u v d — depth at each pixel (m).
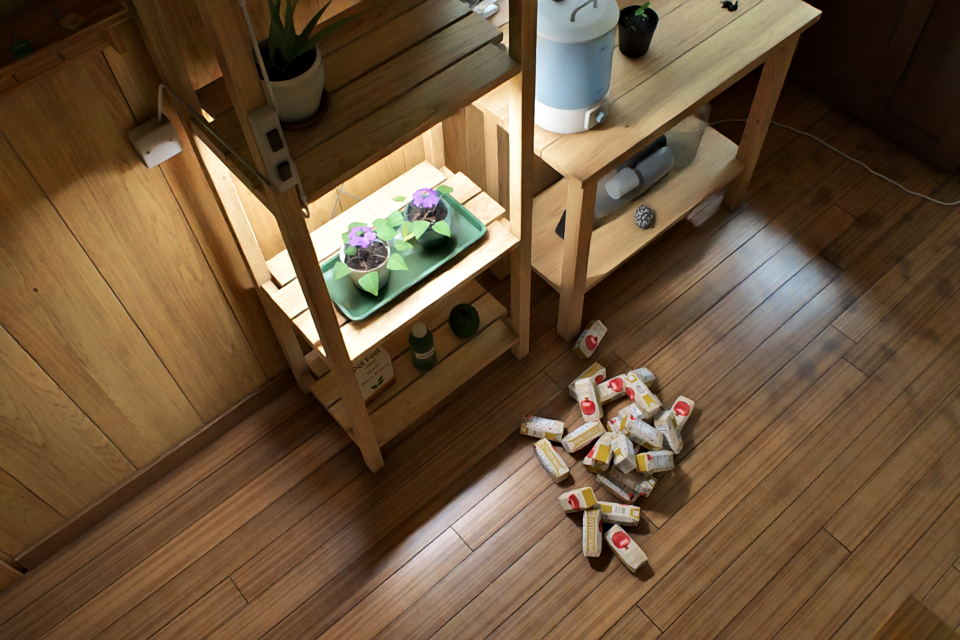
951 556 1.951
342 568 1.976
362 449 2.011
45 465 1.812
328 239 1.852
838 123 2.715
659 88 1.852
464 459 2.118
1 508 1.805
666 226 2.251
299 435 2.168
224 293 1.847
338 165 1.319
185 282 1.744
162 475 2.105
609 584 1.938
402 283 1.777
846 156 2.630
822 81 2.687
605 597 1.923
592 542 1.937
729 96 2.798
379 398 2.084
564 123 1.755
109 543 2.025
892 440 2.113
